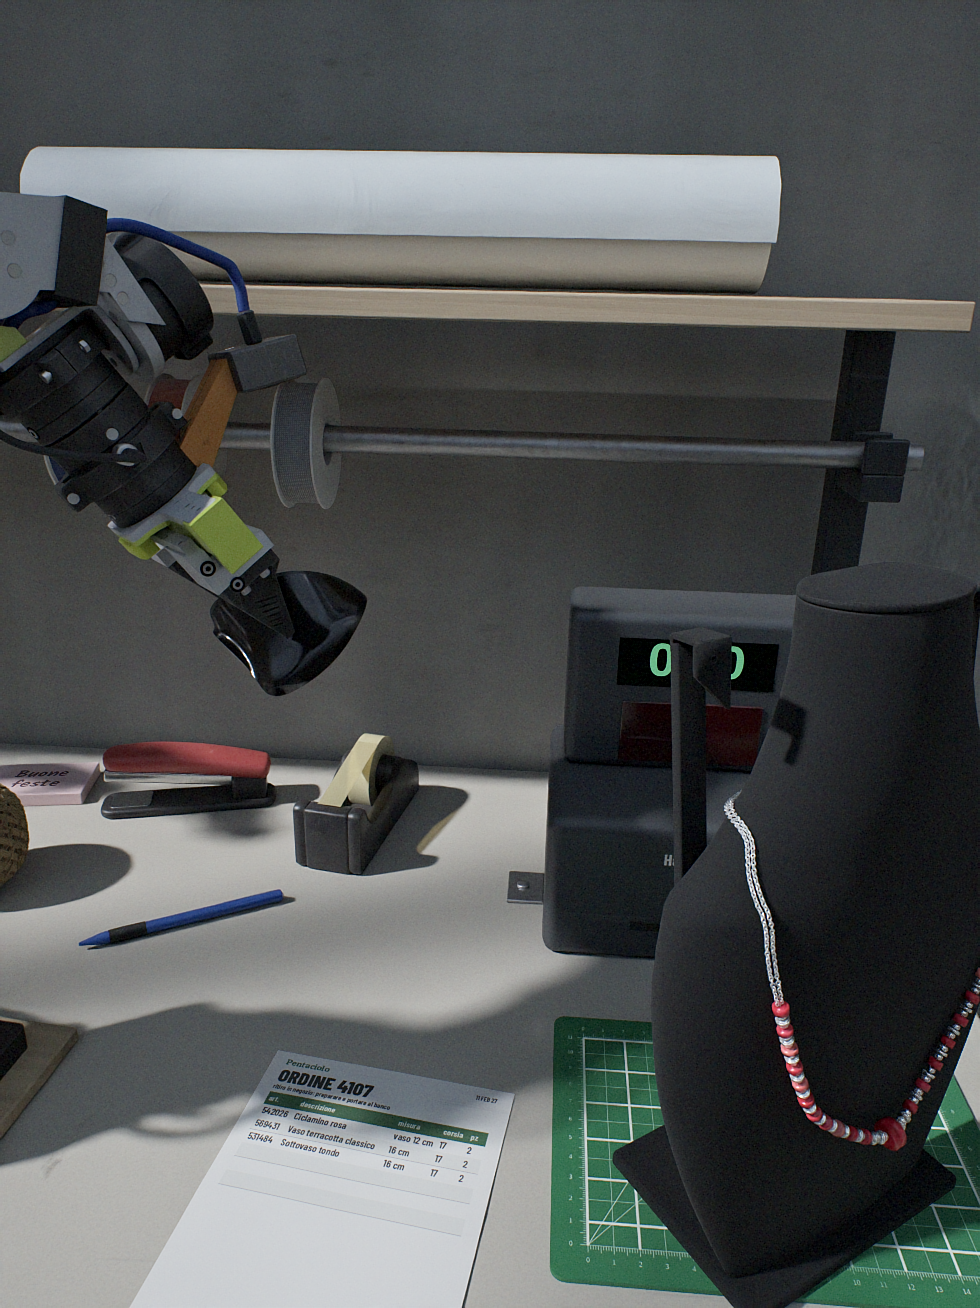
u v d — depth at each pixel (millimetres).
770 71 723
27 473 877
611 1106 552
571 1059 585
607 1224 483
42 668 946
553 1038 606
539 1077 576
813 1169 437
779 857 376
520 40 727
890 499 697
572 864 651
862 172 742
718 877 379
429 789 901
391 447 724
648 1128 538
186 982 647
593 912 664
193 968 660
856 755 375
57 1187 499
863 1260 467
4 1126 527
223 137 766
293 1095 558
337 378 826
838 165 741
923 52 711
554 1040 600
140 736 965
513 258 640
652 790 682
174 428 528
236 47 743
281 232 635
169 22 740
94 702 955
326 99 751
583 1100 556
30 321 828
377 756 830
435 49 734
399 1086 566
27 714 966
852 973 398
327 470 739
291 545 882
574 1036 603
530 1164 518
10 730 974
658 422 819
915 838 397
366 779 816
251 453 855
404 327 807
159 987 642
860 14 706
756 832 380
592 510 851
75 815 845
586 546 862
